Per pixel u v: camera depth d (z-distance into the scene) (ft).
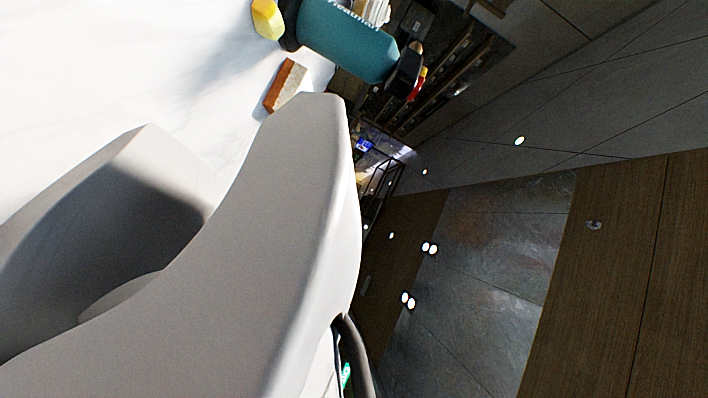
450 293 5.291
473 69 7.437
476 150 7.754
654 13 4.023
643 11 4.248
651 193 2.762
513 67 6.730
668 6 3.836
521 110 6.459
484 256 4.881
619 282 2.663
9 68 0.206
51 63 0.233
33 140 0.250
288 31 0.646
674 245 2.377
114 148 0.201
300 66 0.801
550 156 4.815
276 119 0.176
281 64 0.789
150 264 0.208
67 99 0.262
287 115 0.180
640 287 2.475
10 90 0.213
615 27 4.699
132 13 0.283
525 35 5.760
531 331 3.315
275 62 0.738
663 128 3.159
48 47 0.225
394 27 5.631
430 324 5.392
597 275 2.899
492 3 5.405
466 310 4.624
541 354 3.054
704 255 2.152
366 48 0.641
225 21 0.443
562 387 2.681
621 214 2.959
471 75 7.694
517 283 3.890
